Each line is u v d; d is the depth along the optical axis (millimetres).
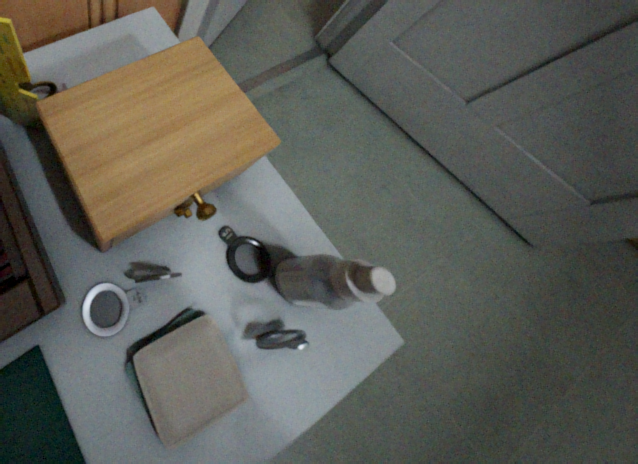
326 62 1428
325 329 277
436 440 872
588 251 1128
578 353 986
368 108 1334
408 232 1117
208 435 242
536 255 1110
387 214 1141
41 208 307
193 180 235
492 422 898
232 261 293
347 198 1157
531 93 933
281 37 1476
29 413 239
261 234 309
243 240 302
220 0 934
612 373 968
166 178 235
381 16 1157
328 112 1313
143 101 262
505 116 1007
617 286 1082
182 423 230
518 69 942
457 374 942
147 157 241
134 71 274
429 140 1228
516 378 947
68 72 376
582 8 795
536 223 1075
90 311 272
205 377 244
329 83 1378
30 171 322
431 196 1181
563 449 881
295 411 251
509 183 1083
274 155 1214
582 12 798
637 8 732
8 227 271
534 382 946
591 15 789
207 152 246
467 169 1168
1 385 245
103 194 227
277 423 247
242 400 241
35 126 340
